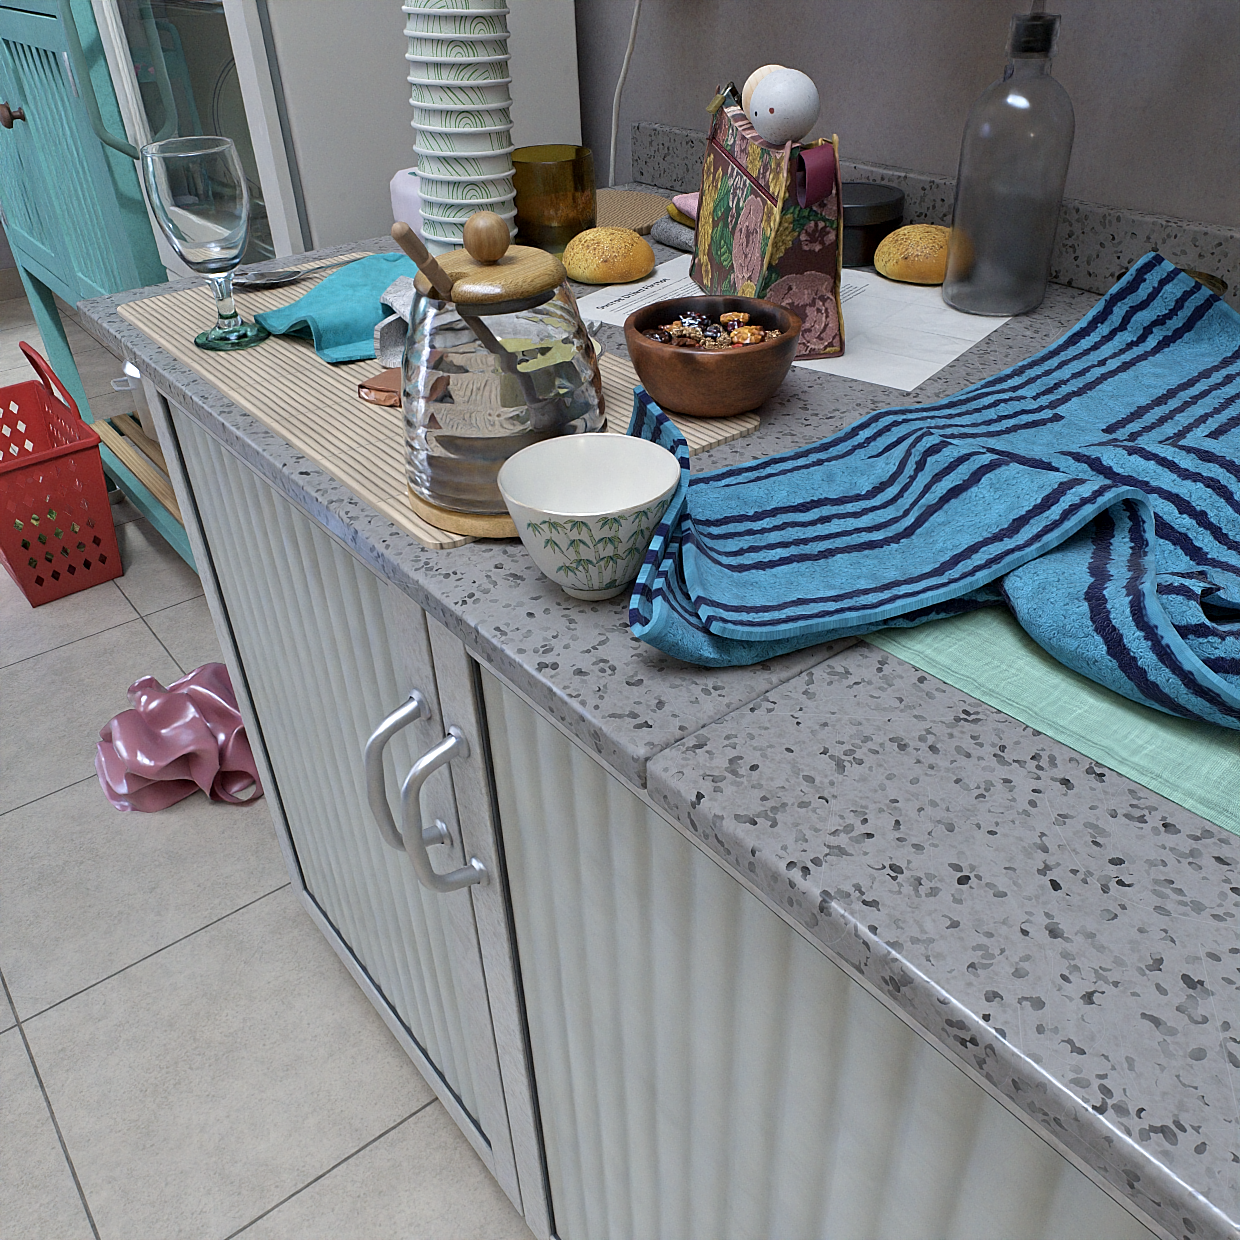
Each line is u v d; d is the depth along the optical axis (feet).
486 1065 2.872
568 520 1.439
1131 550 1.499
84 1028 4.180
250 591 3.078
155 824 5.099
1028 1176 1.205
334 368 2.408
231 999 4.266
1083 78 2.571
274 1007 4.227
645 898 1.751
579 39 3.941
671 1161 2.087
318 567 2.502
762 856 1.178
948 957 1.052
